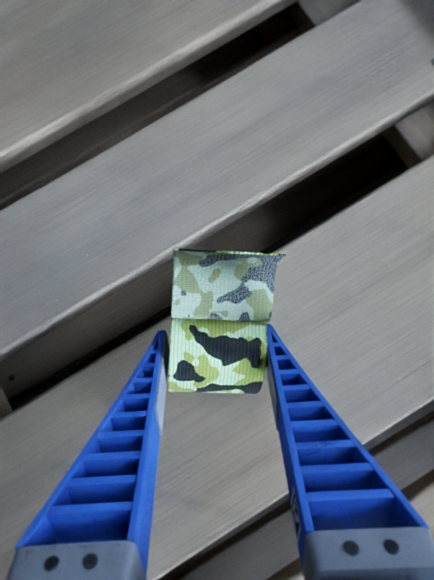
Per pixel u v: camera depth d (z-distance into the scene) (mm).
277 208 486
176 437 306
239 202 338
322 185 489
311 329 316
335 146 342
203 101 356
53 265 336
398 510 156
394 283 319
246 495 297
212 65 501
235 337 230
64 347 469
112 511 158
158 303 473
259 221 485
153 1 377
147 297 475
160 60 366
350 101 349
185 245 342
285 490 296
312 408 195
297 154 343
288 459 179
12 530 301
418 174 334
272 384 213
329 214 493
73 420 313
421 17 360
